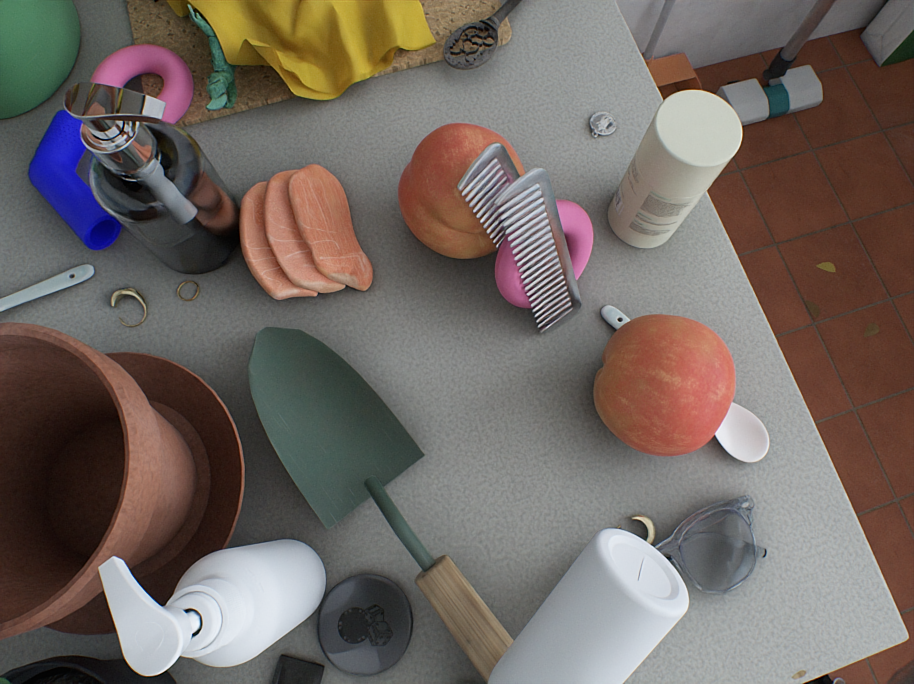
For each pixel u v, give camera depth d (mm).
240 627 252
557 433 397
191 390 382
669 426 329
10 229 427
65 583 309
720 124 337
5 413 327
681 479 390
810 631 367
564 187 445
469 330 414
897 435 1311
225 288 419
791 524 384
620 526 380
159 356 405
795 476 392
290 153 448
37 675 294
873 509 1269
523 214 343
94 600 353
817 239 1433
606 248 433
